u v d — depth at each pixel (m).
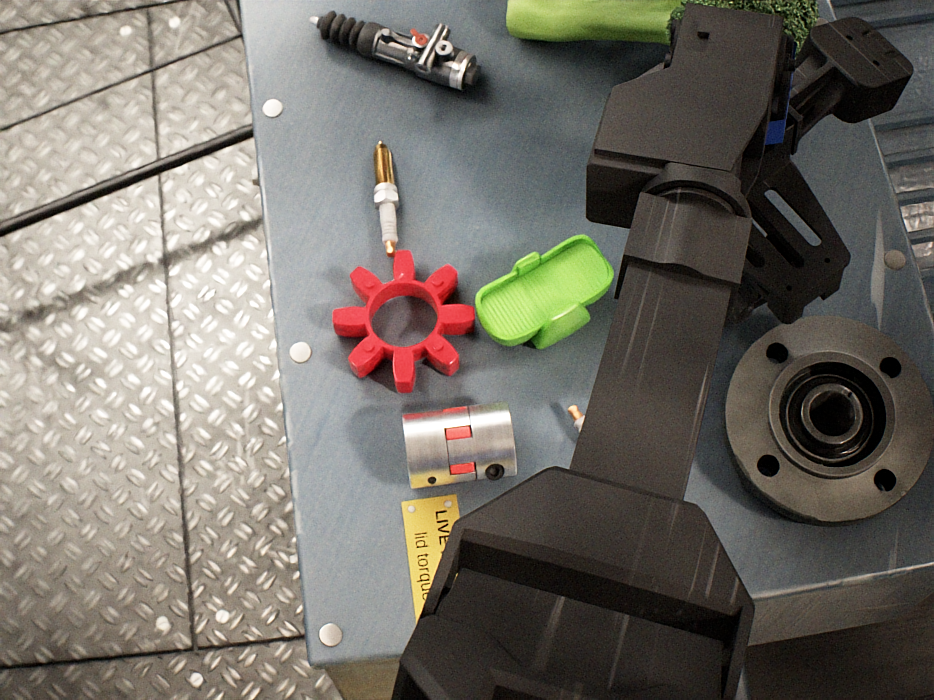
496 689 0.395
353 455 0.798
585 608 0.439
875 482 0.734
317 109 0.901
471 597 0.439
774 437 0.723
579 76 0.878
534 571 0.455
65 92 1.991
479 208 0.851
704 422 0.768
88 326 1.826
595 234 0.830
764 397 0.738
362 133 0.887
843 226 0.802
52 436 1.769
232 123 1.920
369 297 0.819
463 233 0.846
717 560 0.440
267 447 1.713
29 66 2.021
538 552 0.449
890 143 1.037
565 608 0.438
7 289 1.871
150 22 2.025
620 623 0.433
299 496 0.793
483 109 0.880
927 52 1.057
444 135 0.876
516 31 0.879
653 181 0.550
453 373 0.809
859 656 1.337
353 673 0.801
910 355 0.761
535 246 0.833
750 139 0.554
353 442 0.802
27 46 2.038
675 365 0.497
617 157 0.560
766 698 1.338
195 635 1.633
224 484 1.702
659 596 0.438
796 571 0.722
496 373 0.804
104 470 1.737
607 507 0.456
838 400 0.734
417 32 0.875
